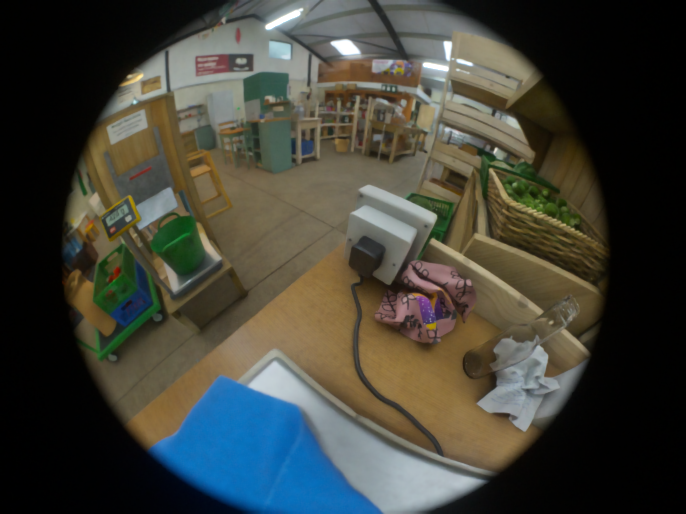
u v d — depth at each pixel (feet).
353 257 0.726
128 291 2.091
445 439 0.375
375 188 0.784
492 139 2.497
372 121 10.716
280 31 10.972
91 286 1.466
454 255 0.750
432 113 18.426
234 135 8.354
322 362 0.623
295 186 7.890
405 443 0.219
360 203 0.799
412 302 0.676
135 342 2.320
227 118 13.859
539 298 0.608
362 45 13.428
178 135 1.884
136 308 2.216
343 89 20.481
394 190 8.436
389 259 0.722
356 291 0.873
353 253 0.713
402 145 13.828
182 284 2.374
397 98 16.550
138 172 1.594
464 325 0.746
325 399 0.245
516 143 2.142
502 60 1.175
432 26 6.392
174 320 3.038
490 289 0.672
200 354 2.683
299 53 15.465
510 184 1.085
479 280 0.697
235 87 13.596
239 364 0.571
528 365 0.452
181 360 2.472
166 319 2.995
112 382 1.340
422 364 0.621
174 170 2.174
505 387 0.410
